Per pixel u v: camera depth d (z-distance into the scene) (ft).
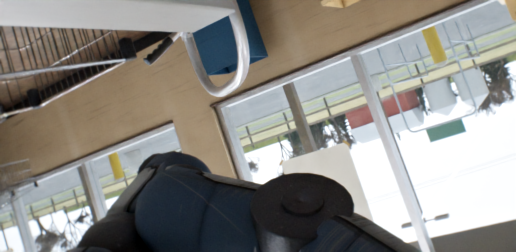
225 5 3.385
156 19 3.054
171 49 13.605
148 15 2.930
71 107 15.432
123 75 14.417
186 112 13.470
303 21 11.839
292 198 0.262
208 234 0.261
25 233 17.152
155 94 13.919
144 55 14.036
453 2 10.321
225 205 0.265
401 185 11.130
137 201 0.289
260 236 0.251
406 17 10.764
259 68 12.418
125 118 14.454
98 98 14.900
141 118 14.184
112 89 14.632
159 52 5.363
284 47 12.089
